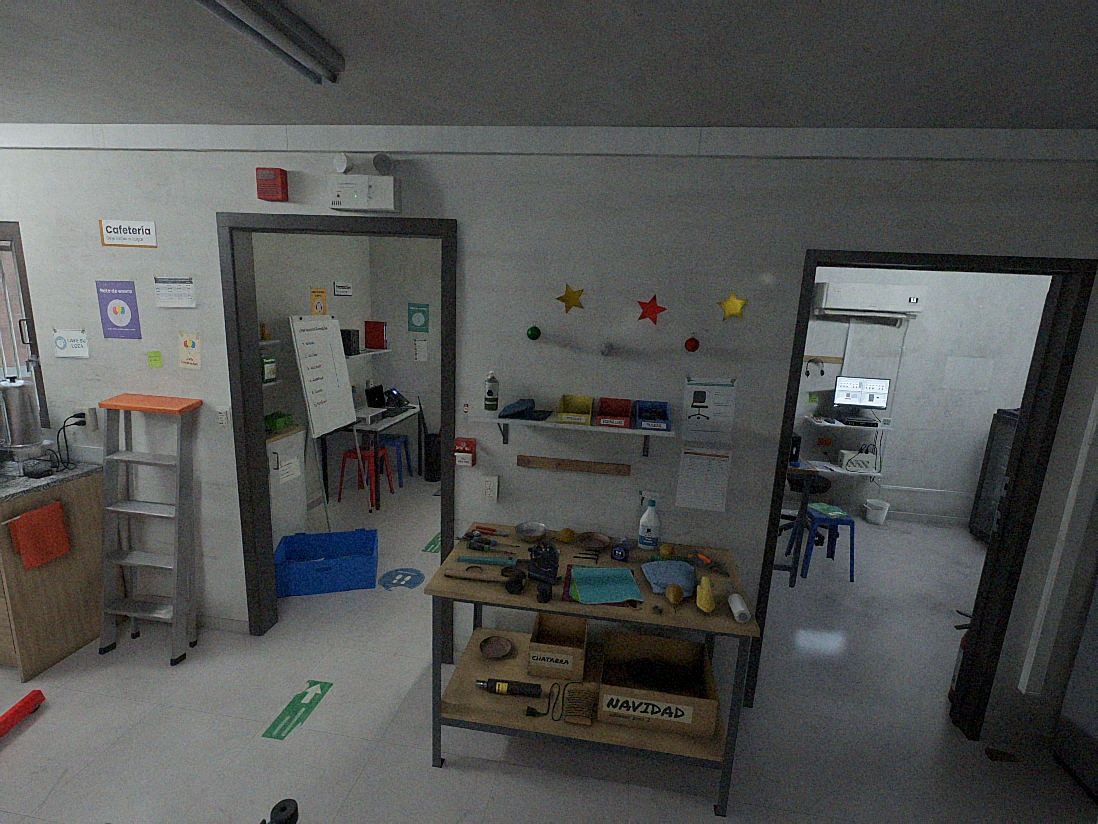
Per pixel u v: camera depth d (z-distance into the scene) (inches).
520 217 85.92
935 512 188.25
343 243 181.48
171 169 92.95
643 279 85.04
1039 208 75.26
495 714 79.84
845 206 78.78
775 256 81.53
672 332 86.02
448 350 91.56
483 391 92.68
